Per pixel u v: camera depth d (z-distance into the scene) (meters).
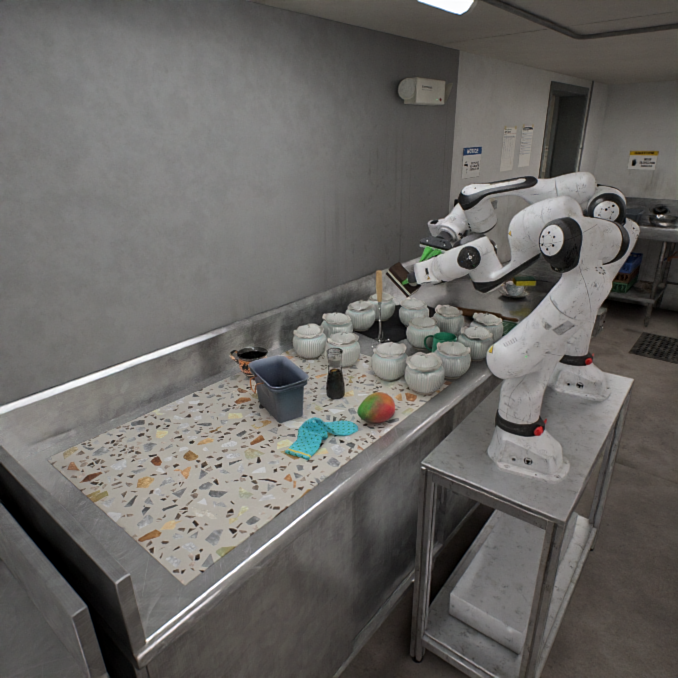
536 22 1.880
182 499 1.210
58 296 1.379
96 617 0.949
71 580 0.992
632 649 1.791
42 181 1.282
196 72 1.537
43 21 1.203
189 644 1.005
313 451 1.371
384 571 1.710
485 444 1.523
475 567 1.830
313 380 1.785
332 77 1.985
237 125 1.696
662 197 4.881
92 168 1.369
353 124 2.146
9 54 1.168
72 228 1.365
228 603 1.069
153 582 0.989
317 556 1.304
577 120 4.486
